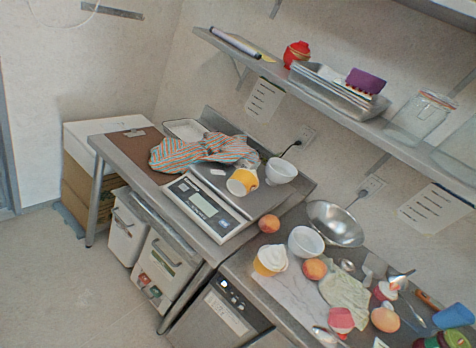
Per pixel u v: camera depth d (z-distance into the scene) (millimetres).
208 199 884
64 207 1624
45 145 1324
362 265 995
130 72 1360
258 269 792
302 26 1004
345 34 930
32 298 1247
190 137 1252
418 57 834
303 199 1207
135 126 1452
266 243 908
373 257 1050
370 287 923
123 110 1504
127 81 1386
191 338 1090
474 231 894
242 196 874
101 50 1180
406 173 957
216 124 1380
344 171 1088
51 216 1592
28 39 971
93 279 1405
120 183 1443
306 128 1116
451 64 795
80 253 1485
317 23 971
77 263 1439
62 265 1404
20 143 1229
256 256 808
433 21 788
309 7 970
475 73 710
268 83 1158
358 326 773
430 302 949
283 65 1014
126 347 1230
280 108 1164
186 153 1024
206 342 1031
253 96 1222
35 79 1081
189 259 889
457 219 910
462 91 799
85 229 1549
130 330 1288
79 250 1496
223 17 1185
